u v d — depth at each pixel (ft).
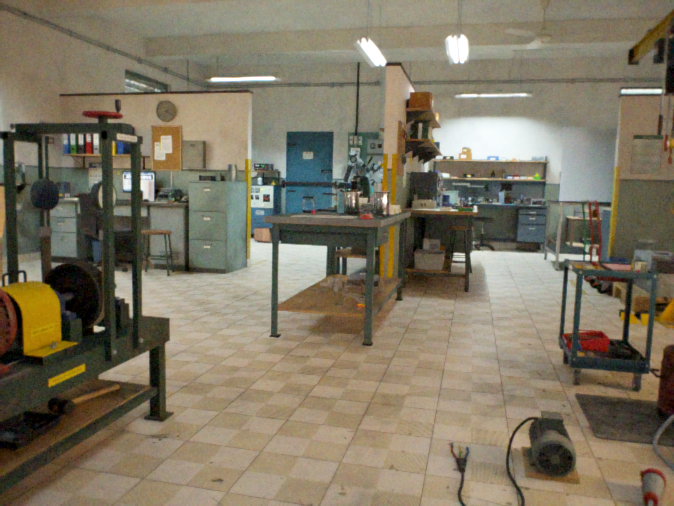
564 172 23.949
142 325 7.173
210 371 9.977
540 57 32.336
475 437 7.552
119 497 5.872
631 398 9.142
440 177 20.877
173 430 7.528
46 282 6.933
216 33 29.068
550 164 32.937
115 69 27.904
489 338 12.734
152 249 21.656
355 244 11.886
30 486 6.028
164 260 21.582
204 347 11.451
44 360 5.748
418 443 7.332
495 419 8.171
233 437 7.369
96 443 7.083
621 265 10.371
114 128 6.517
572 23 25.308
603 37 25.068
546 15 24.697
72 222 22.381
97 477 6.260
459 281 20.790
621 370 9.424
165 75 32.397
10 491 5.916
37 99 23.037
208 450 6.985
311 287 14.999
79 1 22.282
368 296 11.791
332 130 35.778
